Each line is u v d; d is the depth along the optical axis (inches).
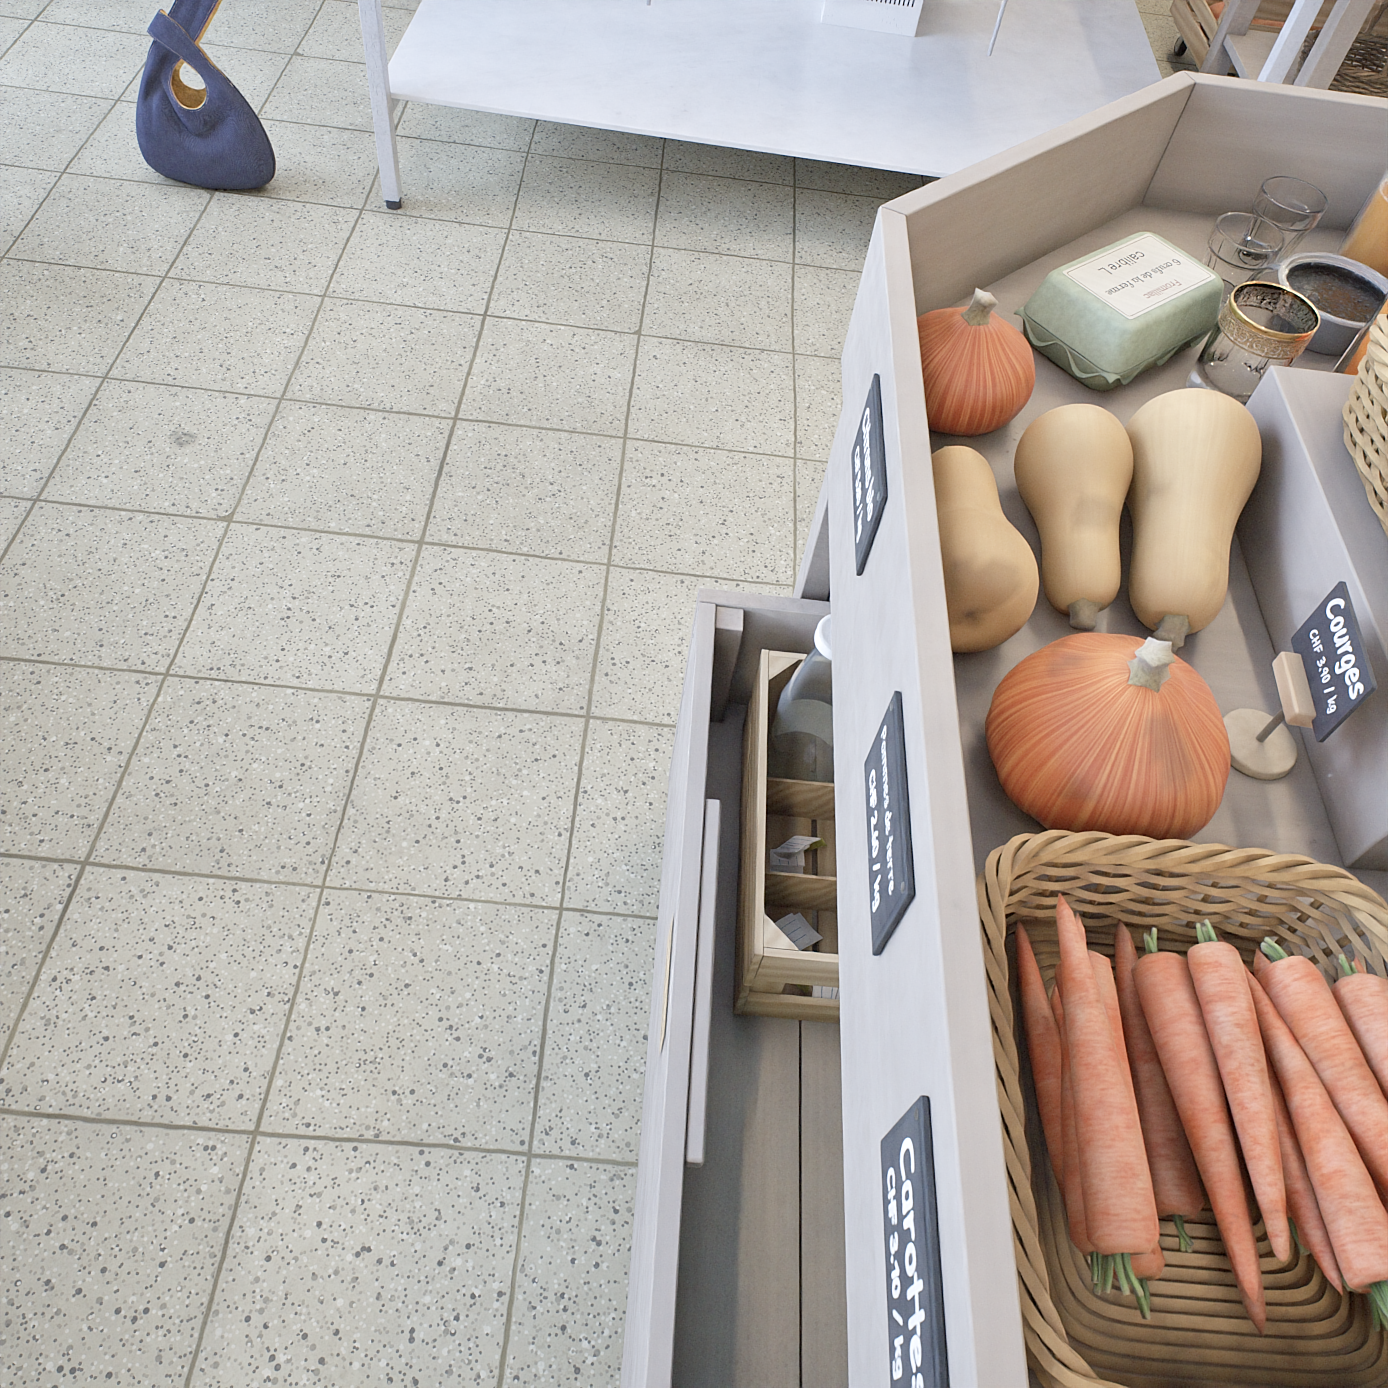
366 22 79.82
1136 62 101.25
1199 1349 21.51
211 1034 51.29
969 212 38.09
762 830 41.38
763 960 38.80
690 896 38.43
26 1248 45.55
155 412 74.72
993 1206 18.08
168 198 89.10
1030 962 25.22
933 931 21.11
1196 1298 22.20
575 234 91.89
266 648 64.32
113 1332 44.17
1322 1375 21.50
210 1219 46.85
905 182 102.09
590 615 68.21
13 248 83.41
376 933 54.93
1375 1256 19.60
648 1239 34.43
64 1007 51.33
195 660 63.33
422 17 92.46
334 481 72.66
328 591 67.24
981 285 42.27
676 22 96.63
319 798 58.98
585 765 61.85
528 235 91.13
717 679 48.65
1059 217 42.99
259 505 70.76
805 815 48.01
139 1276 45.38
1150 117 42.69
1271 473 34.03
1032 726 26.95
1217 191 46.77
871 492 30.82
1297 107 43.90
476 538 70.98
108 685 61.77
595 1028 53.26
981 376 35.09
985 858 27.79
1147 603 31.70
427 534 70.76
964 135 90.00
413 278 86.20
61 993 51.69
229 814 57.91
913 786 23.72
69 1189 46.97
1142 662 25.75
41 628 63.55
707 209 96.10
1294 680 28.43
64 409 74.02
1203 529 31.73
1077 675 26.92
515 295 86.25
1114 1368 21.29
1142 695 25.86
